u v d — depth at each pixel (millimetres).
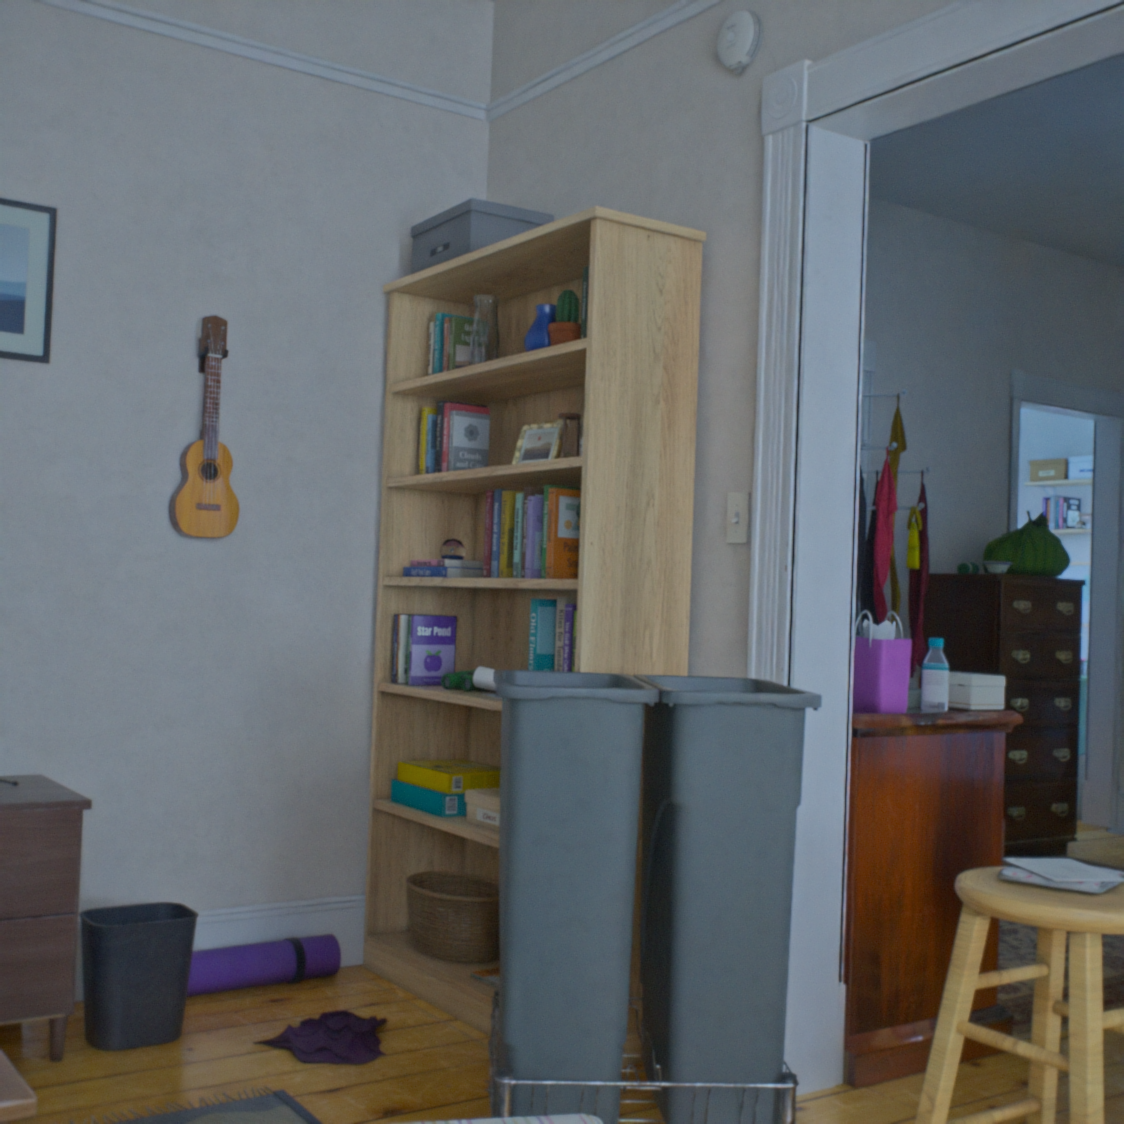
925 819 3090
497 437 3848
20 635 3282
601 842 2314
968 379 6148
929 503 5999
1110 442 6842
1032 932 4426
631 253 3033
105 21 3398
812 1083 2900
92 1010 3001
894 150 5200
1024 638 5687
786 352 2913
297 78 3686
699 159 3210
